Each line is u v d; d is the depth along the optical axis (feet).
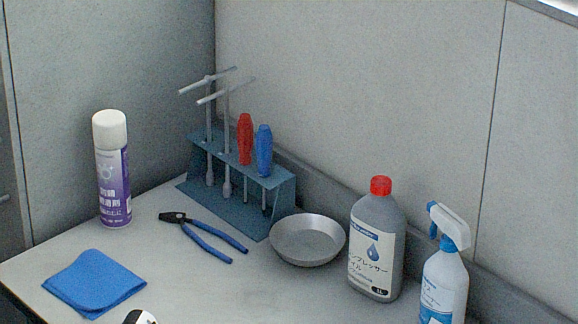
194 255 7.345
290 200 7.533
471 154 6.505
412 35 6.513
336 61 7.078
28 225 7.399
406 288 7.101
